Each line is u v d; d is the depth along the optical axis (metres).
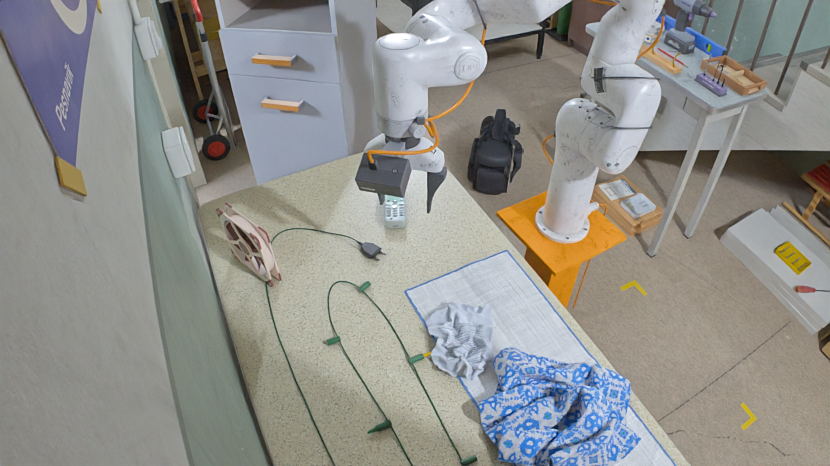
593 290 1.946
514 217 1.196
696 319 1.826
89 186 0.336
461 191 1.232
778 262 1.887
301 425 0.833
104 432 0.213
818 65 1.407
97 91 0.447
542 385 0.865
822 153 2.243
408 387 0.881
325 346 0.943
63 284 0.230
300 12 1.553
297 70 1.527
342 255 1.099
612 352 1.750
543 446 0.785
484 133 2.204
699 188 2.353
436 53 0.664
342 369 0.908
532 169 2.462
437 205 1.200
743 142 1.785
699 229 2.158
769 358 1.678
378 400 0.865
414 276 1.054
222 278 1.060
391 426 0.825
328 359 0.923
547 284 1.234
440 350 0.919
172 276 0.584
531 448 0.765
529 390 0.829
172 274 0.589
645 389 1.640
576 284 1.969
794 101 1.510
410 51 0.652
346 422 0.837
